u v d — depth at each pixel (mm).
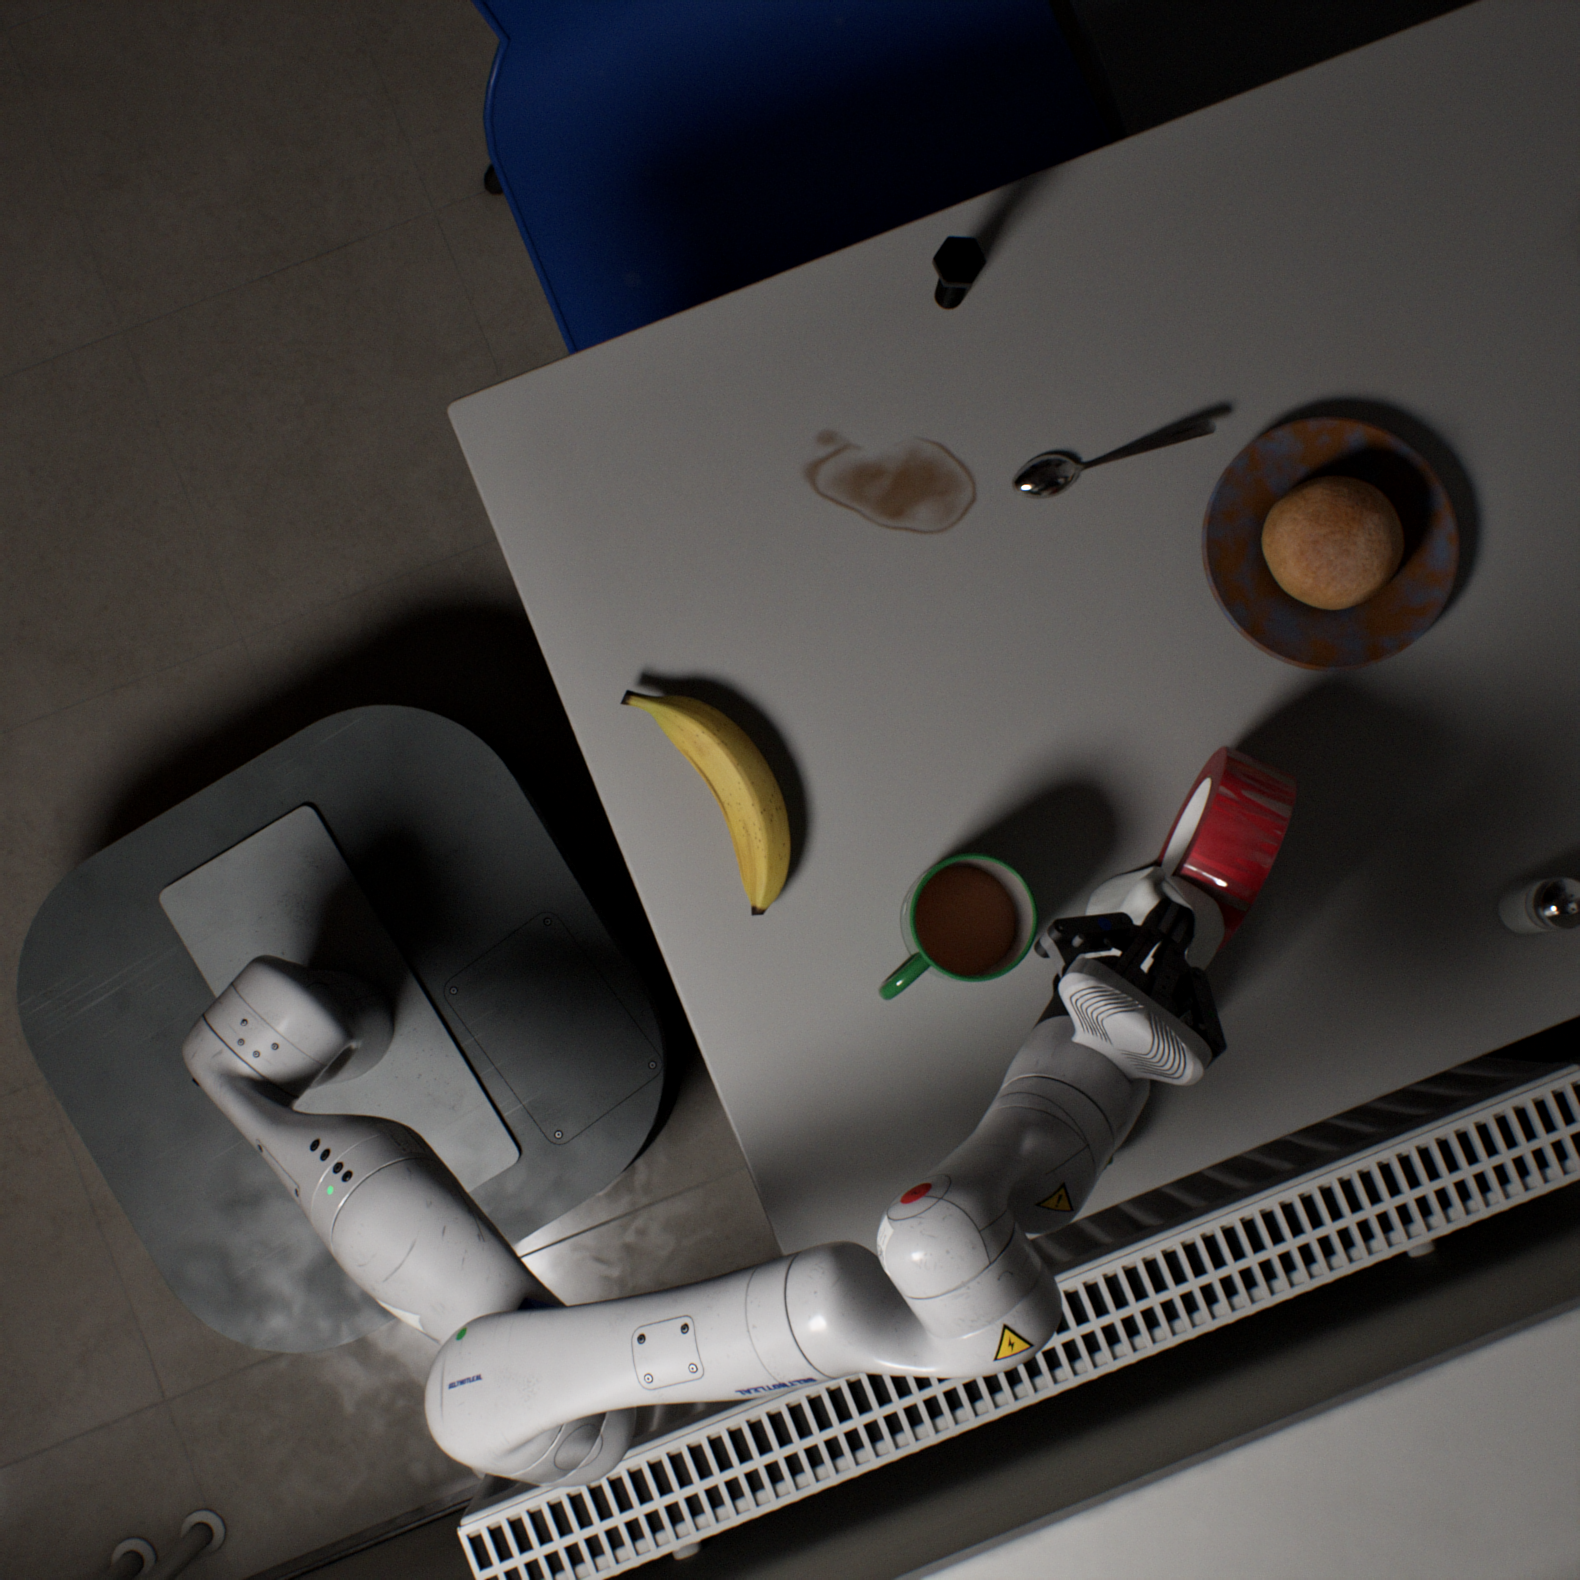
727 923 1558
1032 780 1566
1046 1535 1226
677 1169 2279
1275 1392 1455
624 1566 1535
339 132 2353
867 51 1901
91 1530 2248
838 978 1555
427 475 2328
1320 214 1597
